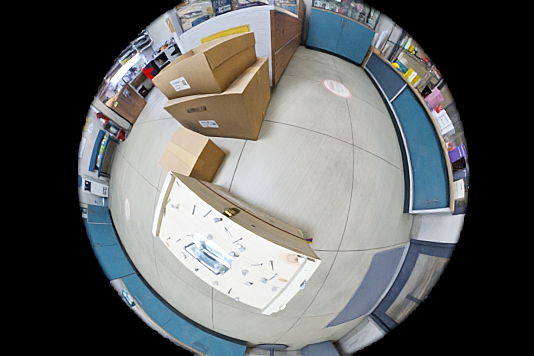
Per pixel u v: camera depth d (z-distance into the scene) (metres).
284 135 0.546
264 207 0.471
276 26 0.174
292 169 0.506
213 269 0.165
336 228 0.440
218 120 0.392
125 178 0.527
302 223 0.452
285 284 0.158
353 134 0.550
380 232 0.411
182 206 0.197
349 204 0.462
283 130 0.553
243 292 0.151
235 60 0.210
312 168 0.506
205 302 0.312
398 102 0.438
